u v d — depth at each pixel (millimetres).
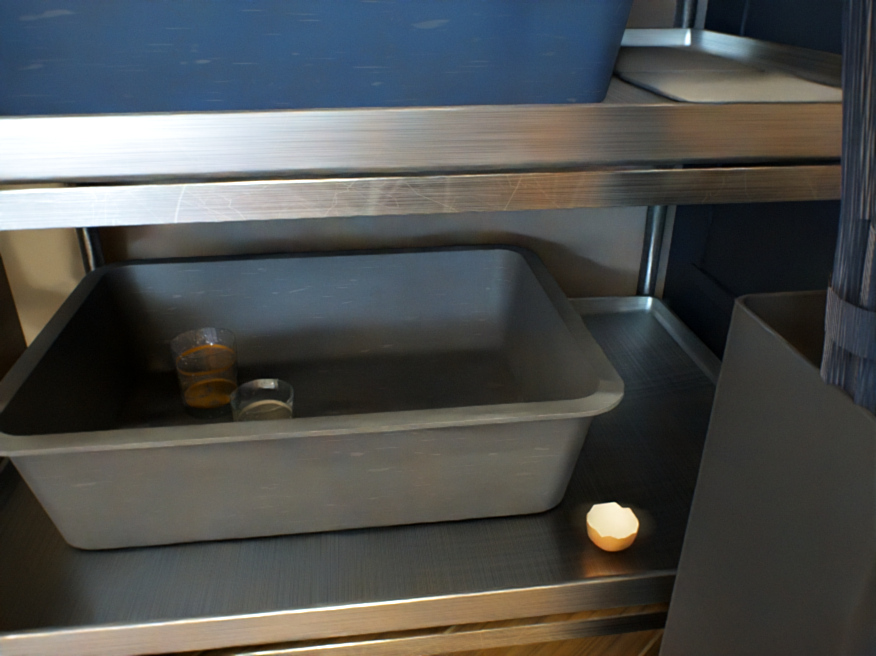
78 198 351
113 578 555
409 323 853
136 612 526
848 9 228
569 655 692
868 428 269
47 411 598
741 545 366
